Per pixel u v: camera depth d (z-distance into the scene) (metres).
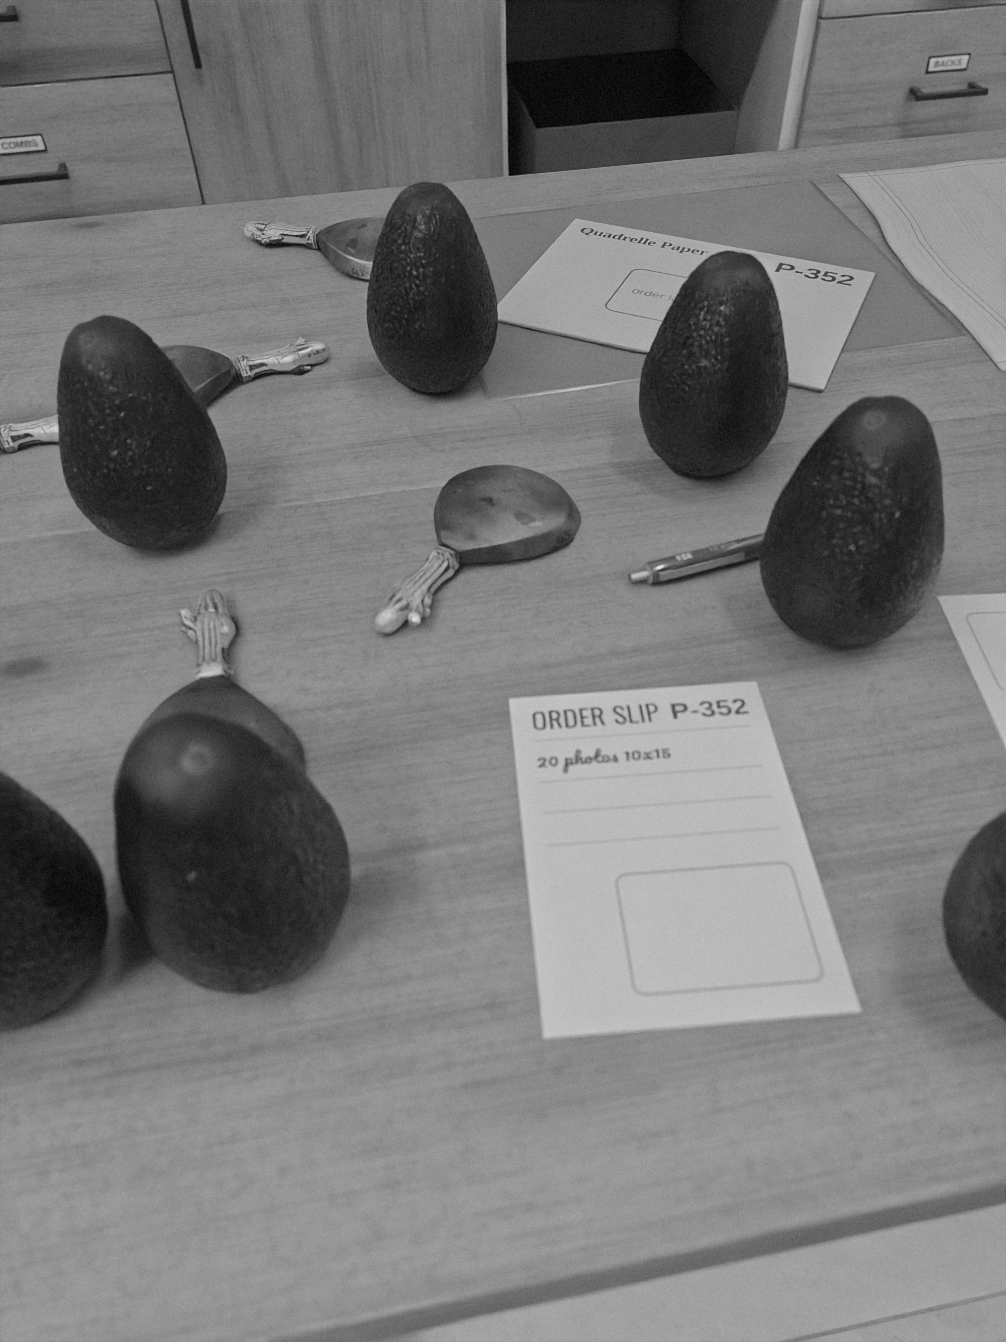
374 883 0.362
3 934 0.283
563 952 0.343
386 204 0.725
